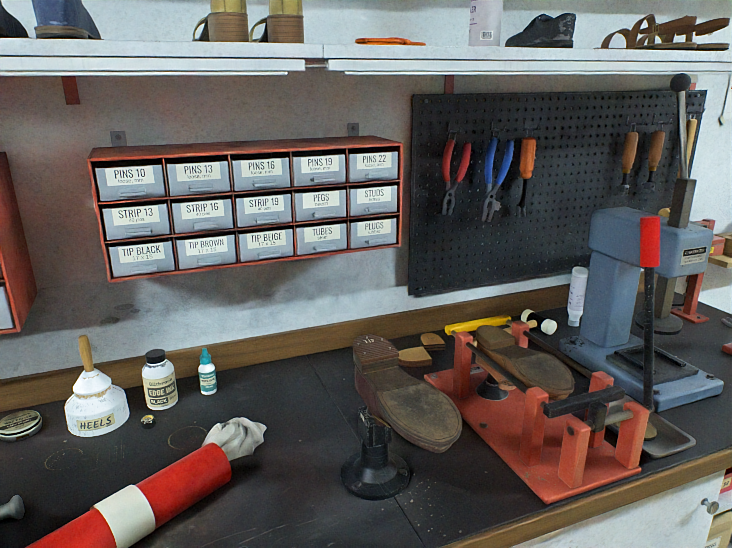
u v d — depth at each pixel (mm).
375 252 1405
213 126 1162
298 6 889
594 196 1590
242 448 1031
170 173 1004
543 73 1085
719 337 1492
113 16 1034
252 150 1043
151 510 826
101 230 988
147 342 1258
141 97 1095
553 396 986
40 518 887
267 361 1367
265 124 1201
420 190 1371
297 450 1047
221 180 1042
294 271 1338
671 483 1000
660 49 1240
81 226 1129
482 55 1016
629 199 1645
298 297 1364
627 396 1179
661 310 1210
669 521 1141
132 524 804
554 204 1545
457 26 1294
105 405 1090
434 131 1334
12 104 1019
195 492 882
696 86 1631
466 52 1002
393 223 1210
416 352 1377
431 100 1307
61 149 1072
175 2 1064
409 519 884
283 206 1103
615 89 1523
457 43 1307
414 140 1322
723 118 1708
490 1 1149
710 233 1136
